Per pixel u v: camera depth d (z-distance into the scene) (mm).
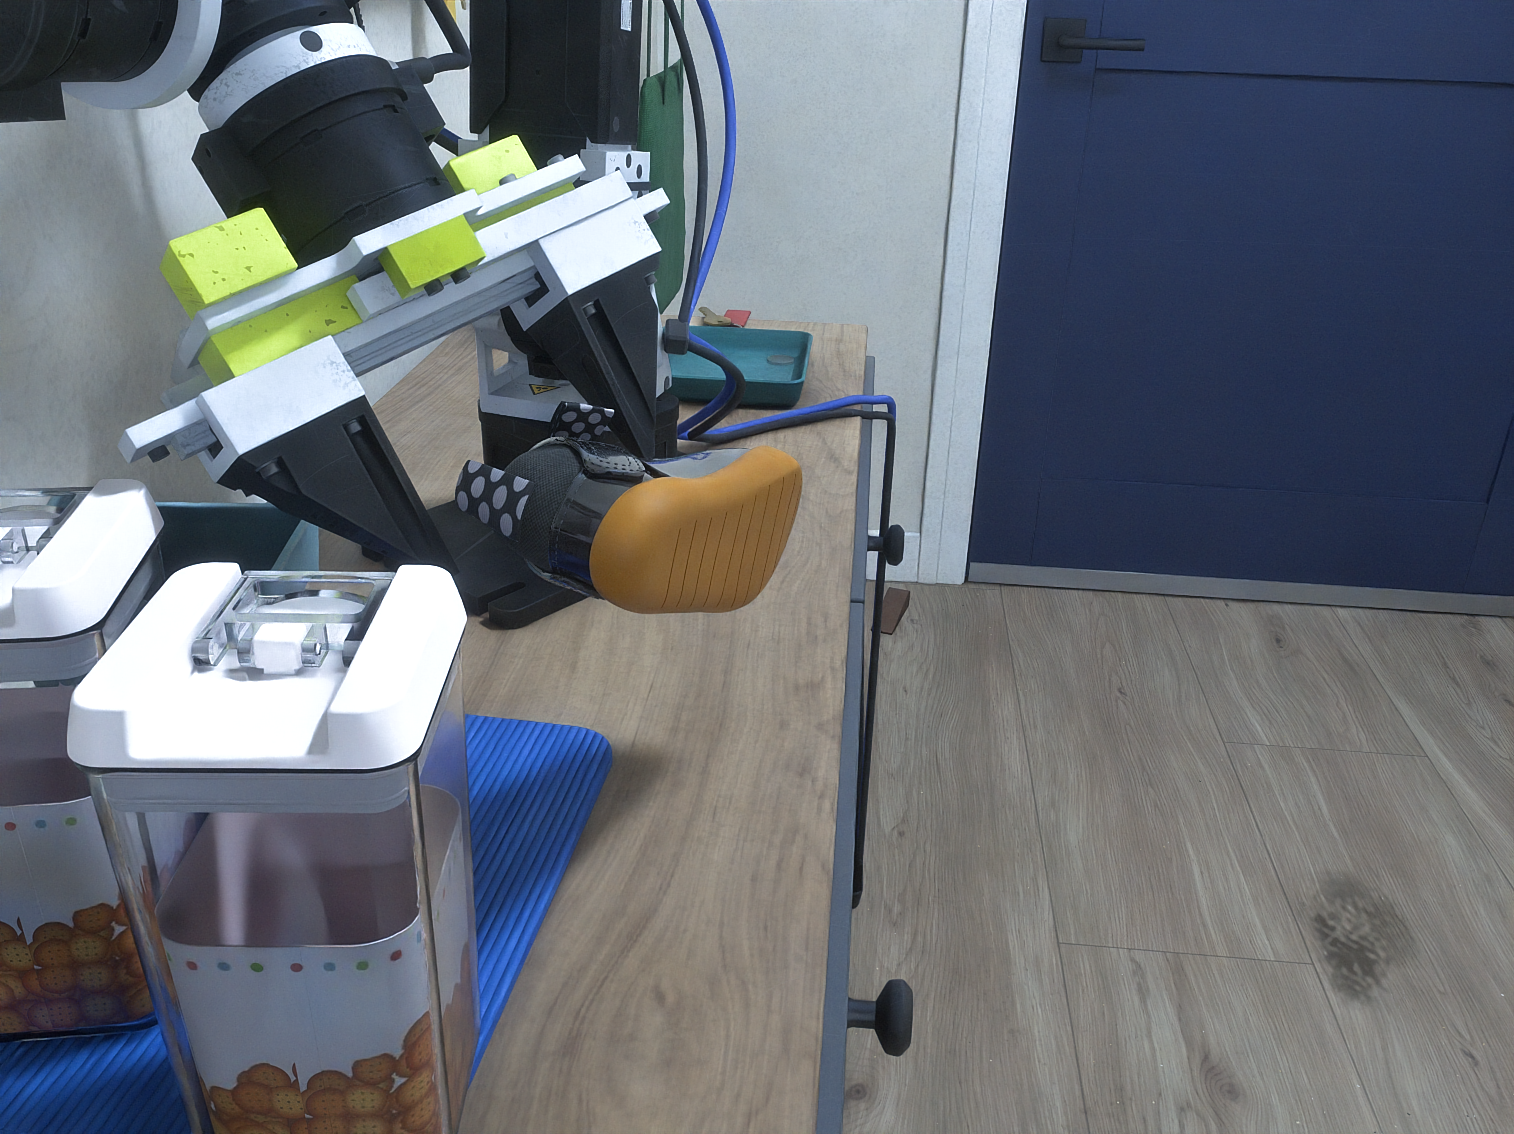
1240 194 2119
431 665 299
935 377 2277
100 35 338
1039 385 2282
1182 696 2114
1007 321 2238
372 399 975
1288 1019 1486
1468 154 2061
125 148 635
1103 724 2033
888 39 2058
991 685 2129
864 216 2181
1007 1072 1406
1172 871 1717
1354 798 1874
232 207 399
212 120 398
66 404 601
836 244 2206
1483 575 2360
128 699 273
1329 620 2365
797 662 603
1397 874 1723
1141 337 2236
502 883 453
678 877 465
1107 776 1907
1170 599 2423
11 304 558
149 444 369
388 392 930
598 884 461
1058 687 2129
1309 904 1665
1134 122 2086
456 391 936
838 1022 436
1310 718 2064
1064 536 2403
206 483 735
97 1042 385
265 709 289
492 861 464
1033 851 1746
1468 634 2331
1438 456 2280
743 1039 398
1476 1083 1410
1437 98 2030
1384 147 2068
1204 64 2033
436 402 914
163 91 366
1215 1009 1497
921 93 2088
